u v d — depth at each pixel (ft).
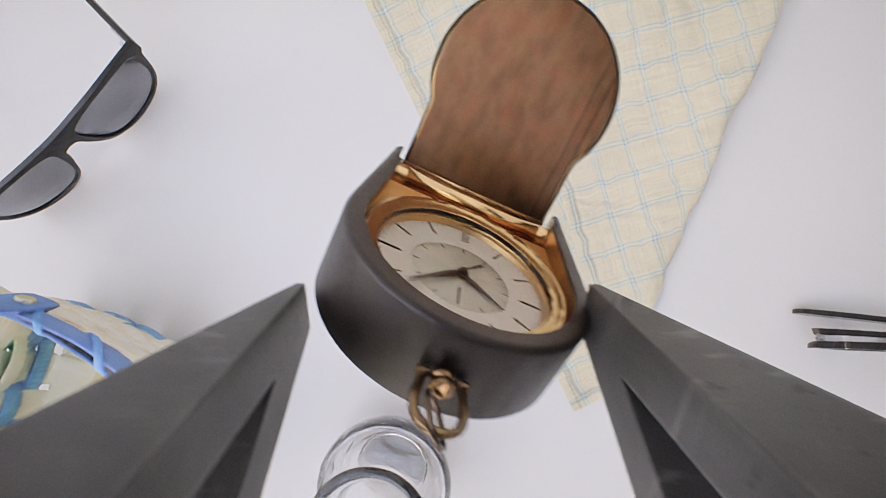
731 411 0.220
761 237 1.338
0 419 1.288
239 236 1.372
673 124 1.328
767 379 0.242
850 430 0.207
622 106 1.343
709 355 0.262
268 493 1.364
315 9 1.372
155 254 1.377
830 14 1.339
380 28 1.364
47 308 1.023
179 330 1.374
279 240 1.369
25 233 1.386
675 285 1.343
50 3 1.390
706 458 0.234
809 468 0.189
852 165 1.334
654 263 1.315
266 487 1.364
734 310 1.338
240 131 1.374
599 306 0.336
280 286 1.368
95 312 1.247
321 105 1.369
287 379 0.325
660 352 0.267
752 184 1.340
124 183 1.381
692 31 1.318
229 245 1.372
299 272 1.367
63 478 0.177
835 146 1.336
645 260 1.319
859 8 1.337
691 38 1.321
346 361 1.362
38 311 1.003
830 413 0.218
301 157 1.370
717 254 1.341
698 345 0.272
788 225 1.337
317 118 1.369
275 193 1.370
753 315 1.337
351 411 1.361
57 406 0.212
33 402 1.343
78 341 0.967
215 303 1.372
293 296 0.324
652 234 1.317
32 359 1.320
